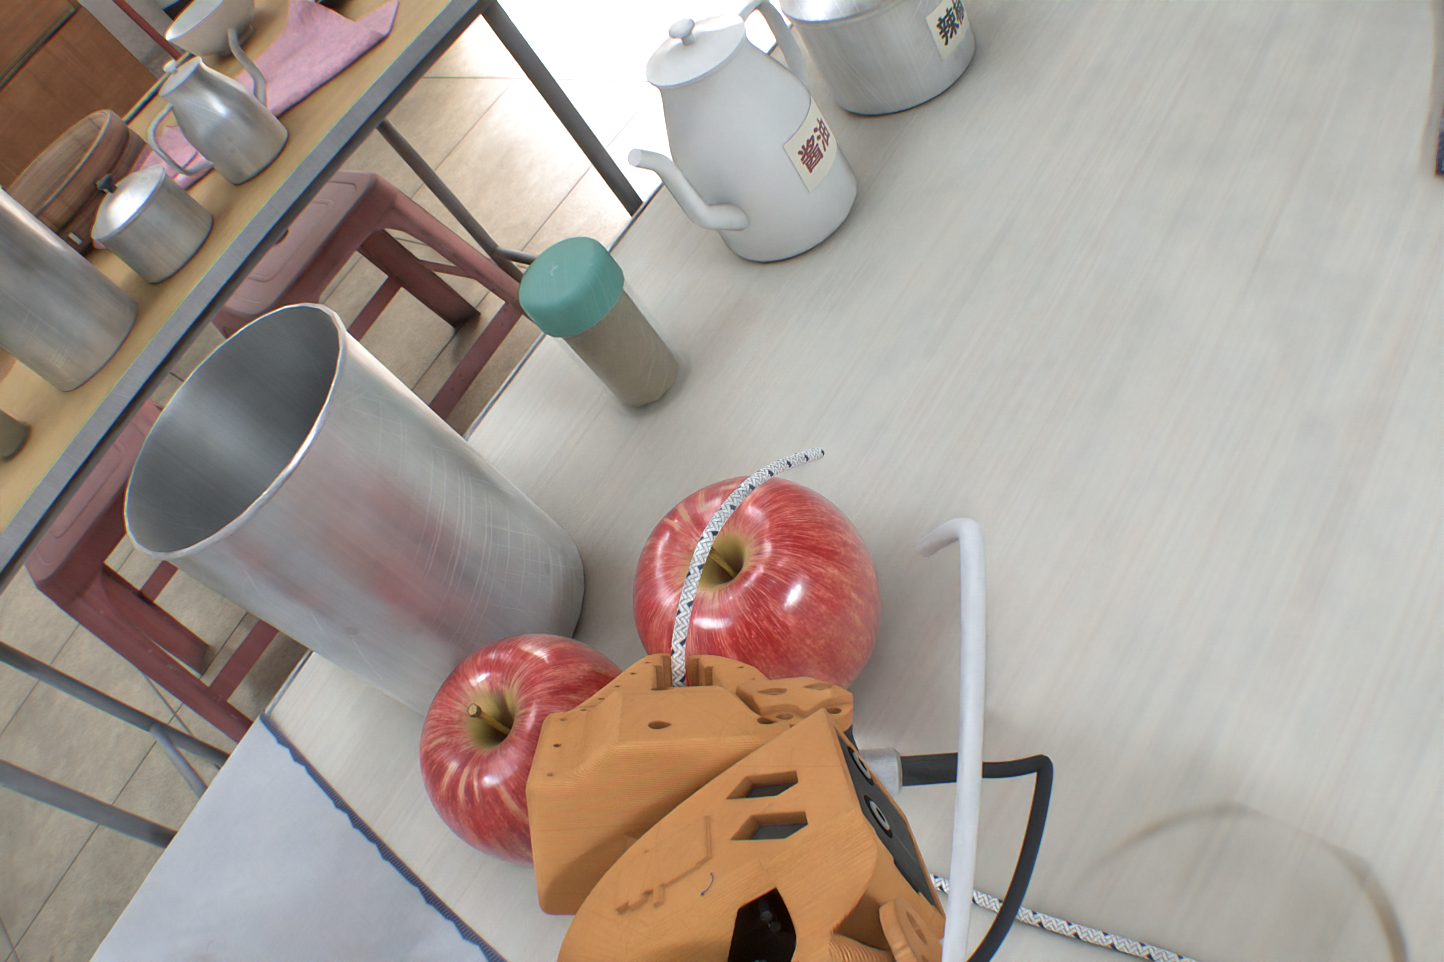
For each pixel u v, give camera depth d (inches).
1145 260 15.55
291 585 13.13
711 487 13.36
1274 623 11.85
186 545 14.35
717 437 17.58
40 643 80.46
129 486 13.88
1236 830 10.84
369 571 13.53
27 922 62.71
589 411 19.38
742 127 17.01
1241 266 14.69
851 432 16.36
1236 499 12.89
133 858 61.17
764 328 18.49
